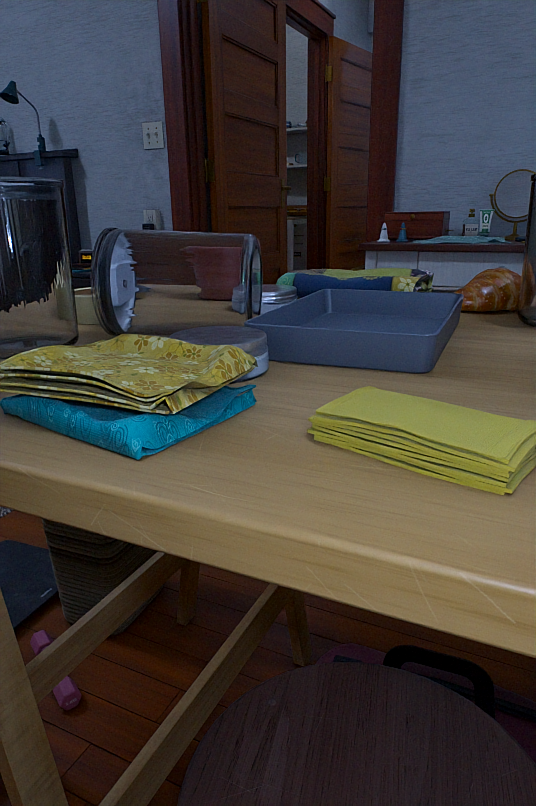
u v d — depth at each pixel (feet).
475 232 6.952
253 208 10.426
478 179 7.082
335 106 13.922
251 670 3.770
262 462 1.060
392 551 0.779
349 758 1.543
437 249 6.171
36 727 1.889
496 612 0.725
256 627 3.154
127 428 1.095
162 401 1.102
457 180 7.188
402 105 7.209
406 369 1.614
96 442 1.136
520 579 0.715
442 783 1.471
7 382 1.259
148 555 4.281
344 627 4.142
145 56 8.526
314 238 14.937
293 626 3.722
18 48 9.466
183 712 2.535
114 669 3.798
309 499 0.922
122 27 8.549
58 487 1.028
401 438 1.031
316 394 1.445
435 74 6.950
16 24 9.345
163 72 8.407
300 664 3.795
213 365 1.299
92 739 3.295
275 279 11.632
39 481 1.046
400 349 1.598
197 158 8.814
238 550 0.884
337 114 14.055
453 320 1.999
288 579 0.858
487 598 0.725
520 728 2.590
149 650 3.957
